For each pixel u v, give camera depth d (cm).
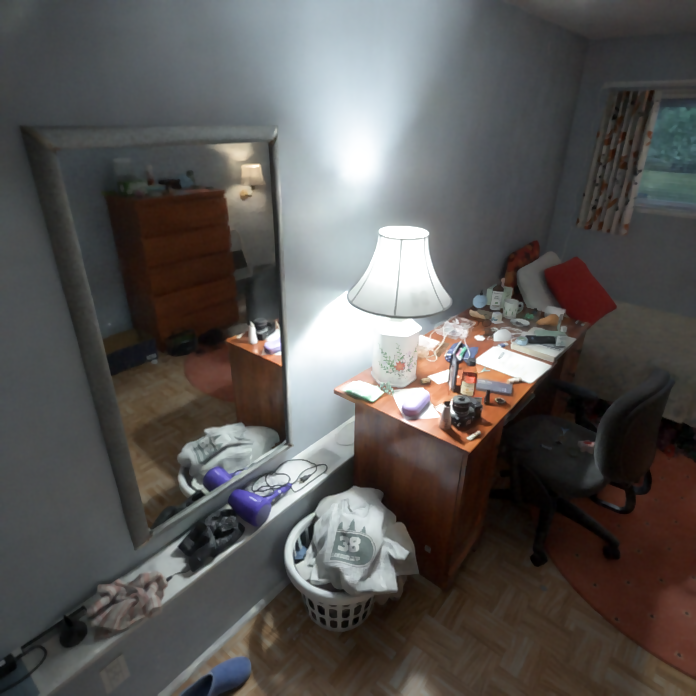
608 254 365.8
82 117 104.1
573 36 304.9
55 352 114.6
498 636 177.8
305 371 192.7
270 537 179.4
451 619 183.5
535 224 356.7
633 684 163.4
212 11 119.3
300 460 202.3
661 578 200.7
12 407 110.8
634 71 318.3
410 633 178.3
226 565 163.8
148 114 114.8
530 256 338.9
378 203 197.0
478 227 279.9
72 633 128.9
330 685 161.5
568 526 225.6
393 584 161.6
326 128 161.5
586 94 340.1
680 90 305.4
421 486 182.2
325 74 154.1
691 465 267.1
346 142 171.2
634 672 166.9
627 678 165.1
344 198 179.5
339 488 209.6
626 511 188.3
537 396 258.0
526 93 276.0
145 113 114.1
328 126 162.0
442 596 192.2
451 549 183.5
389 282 173.2
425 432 170.0
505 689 161.3
